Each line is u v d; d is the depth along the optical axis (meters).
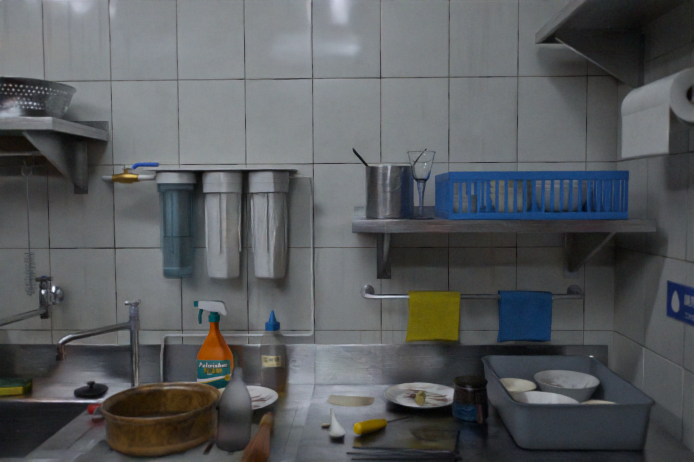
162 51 1.849
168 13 1.842
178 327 1.889
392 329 1.873
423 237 1.856
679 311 1.465
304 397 1.750
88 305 1.894
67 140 1.779
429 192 1.849
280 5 1.832
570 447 1.376
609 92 1.819
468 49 1.824
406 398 1.716
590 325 1.855
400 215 1.625
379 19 1.826
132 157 1.867
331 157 1.851
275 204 1.752
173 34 1.845
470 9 1.818
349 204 1.857
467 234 1.852
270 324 1.794
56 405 1.736
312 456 1.354
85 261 1.887
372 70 1.834
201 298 1.883
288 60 1.840
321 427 1.523
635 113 1.389
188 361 1.882
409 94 1.835
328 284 1.870
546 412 1.366
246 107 1.850
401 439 1.446
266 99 1.847
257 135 1.853
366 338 1.876
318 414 1.614
